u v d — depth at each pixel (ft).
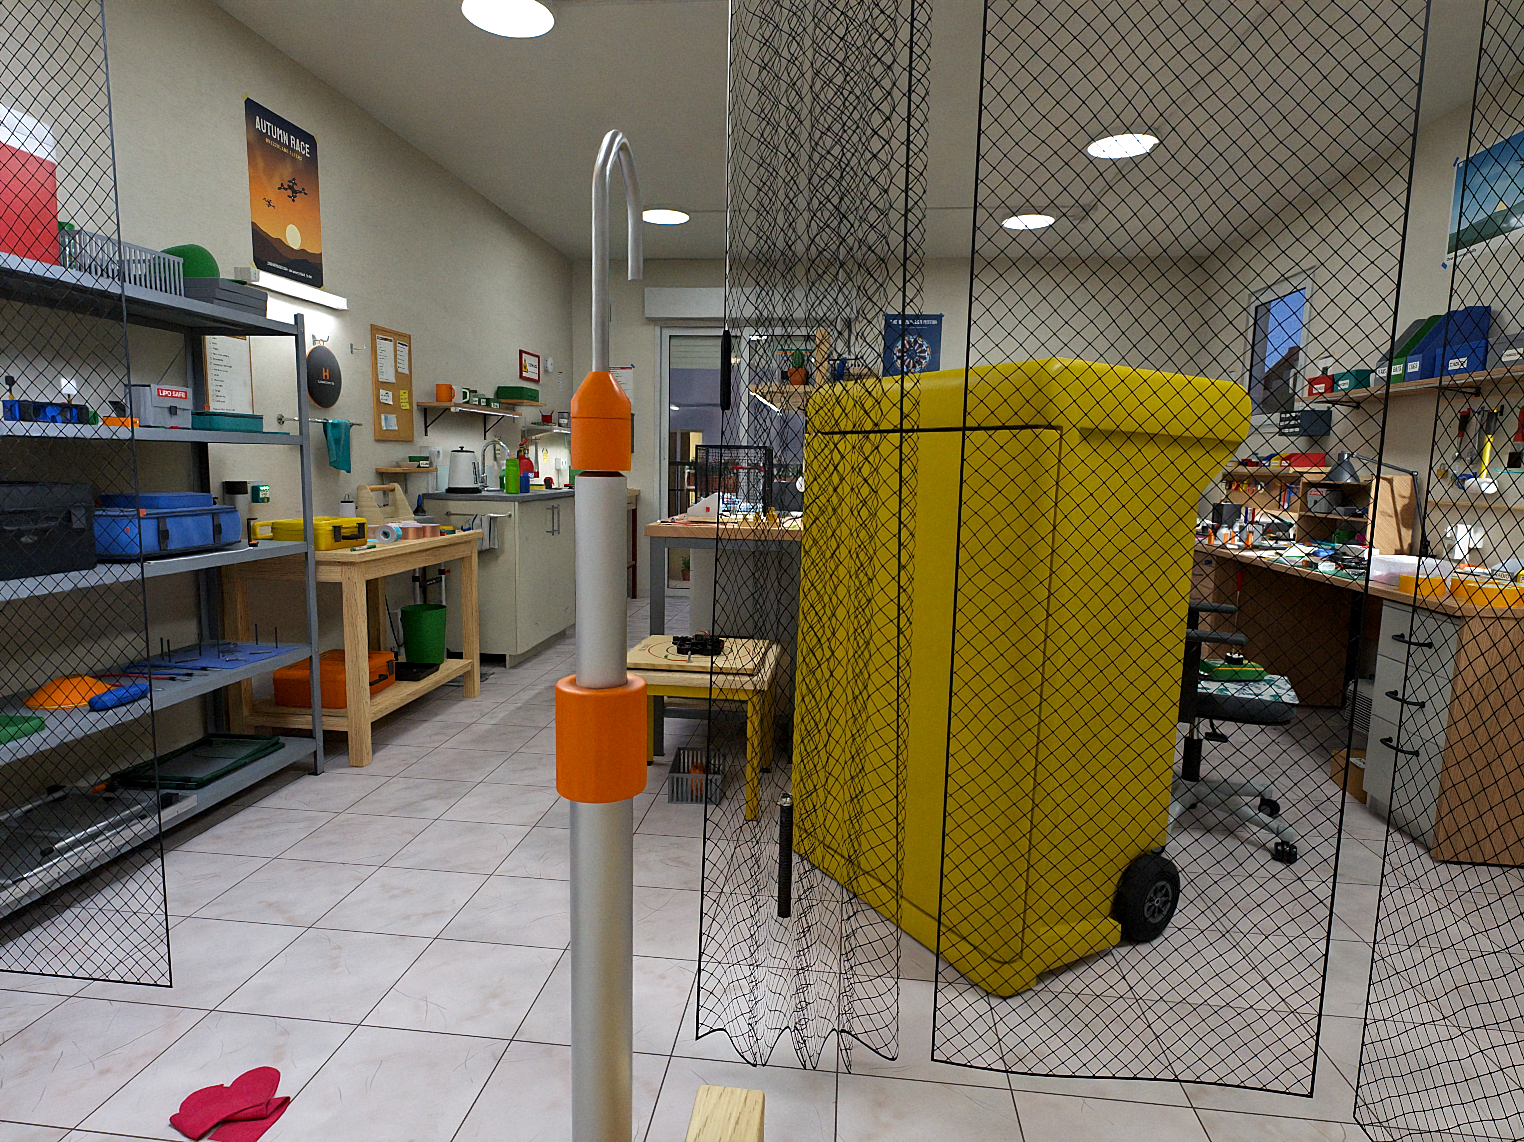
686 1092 4.924
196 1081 4.933
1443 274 11.765
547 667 14.800
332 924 6.603
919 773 6.410
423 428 14.484
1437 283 11.881
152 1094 4.827
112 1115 4.670
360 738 9.873
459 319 15.653
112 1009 5.551
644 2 9.284
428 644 12.193
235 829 8.226
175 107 9.058
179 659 8.738
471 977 5.968
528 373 18.951
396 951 6.262
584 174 15.083
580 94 11.763
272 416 10.727
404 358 13.737
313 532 9.409
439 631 12.287
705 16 9.628
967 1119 4.763
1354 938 6.696
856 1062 5.199
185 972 5.960
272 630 10.863
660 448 22.112
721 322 21.402
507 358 17.856
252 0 9.481
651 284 21.476
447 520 14.407
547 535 15.662
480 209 16.359
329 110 11.657
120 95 8.386
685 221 17.507
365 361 12.712
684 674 8.554
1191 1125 4.753
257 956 6.166
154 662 8.589
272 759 9.008
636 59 10.699
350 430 12.393
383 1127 4.624
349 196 12.177
